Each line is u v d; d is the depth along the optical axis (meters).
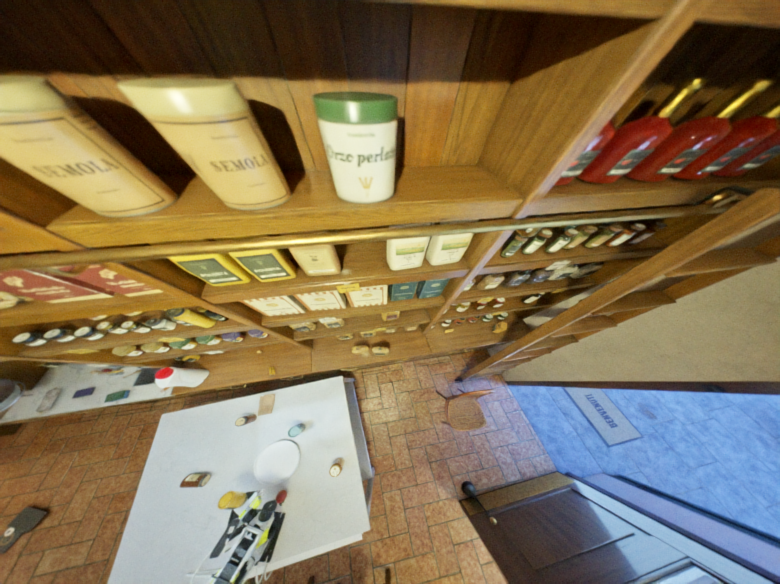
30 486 1.524
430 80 0.348
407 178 0.441
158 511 1.004
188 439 1.189
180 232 0.340
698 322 0.770
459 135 0.438
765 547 0.923
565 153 0.308
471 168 0.488
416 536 1.414
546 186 0.362
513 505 1.363
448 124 0.415
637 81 0.235
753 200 0.372
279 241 0.313
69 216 0.316
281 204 0.356
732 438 1.828
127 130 0.346
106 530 1.397
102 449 1.671
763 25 0.215
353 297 0.780
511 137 0.393
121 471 1.589
